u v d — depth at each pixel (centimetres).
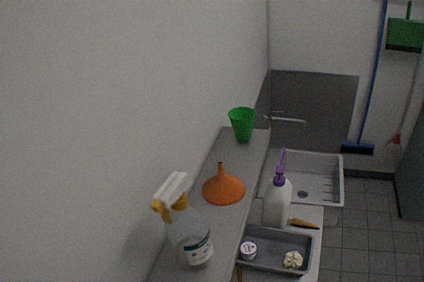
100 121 40.8
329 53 185.4
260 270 102.2
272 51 196.6
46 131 31.2
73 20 32.4
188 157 76.2
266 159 238.8
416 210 186.5
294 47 190.1
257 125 182.4
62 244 34.6
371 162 232.4
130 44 45.3
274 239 112.4
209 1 77.3
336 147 232.7
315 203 195.8
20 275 27.5
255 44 150.9
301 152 241.7
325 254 189.7
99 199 42.1
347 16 165.6
